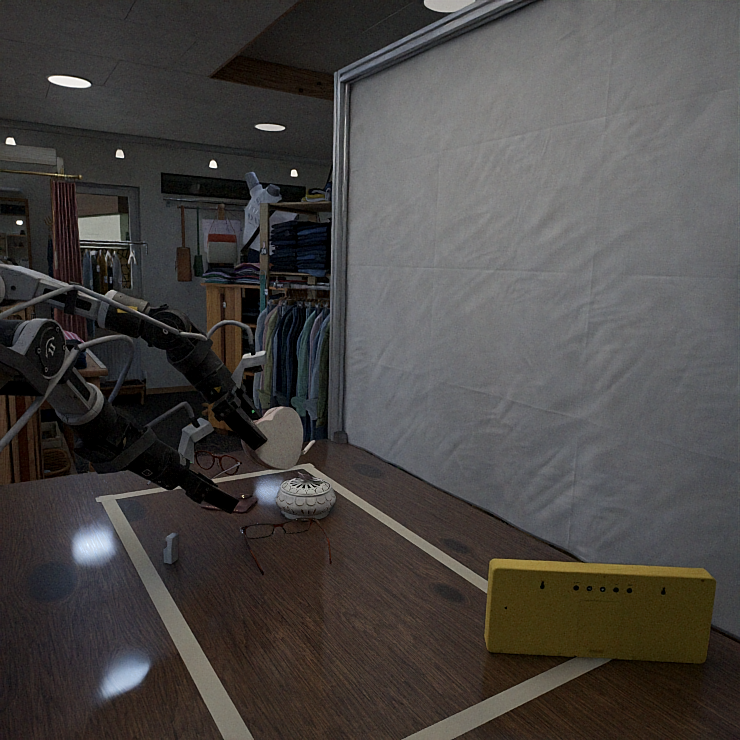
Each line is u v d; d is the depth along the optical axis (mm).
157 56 3310
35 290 866
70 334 3565
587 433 1005
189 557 1001
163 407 5731
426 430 1366
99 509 1180
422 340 1358
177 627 810
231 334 4676
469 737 636
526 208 1080
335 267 1597
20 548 1014
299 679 716
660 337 883
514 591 760
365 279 1545
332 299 1626
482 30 1142
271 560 999
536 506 1106
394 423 1480
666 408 882
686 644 762
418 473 1406
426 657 763
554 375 1053
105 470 852
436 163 1275
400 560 1012
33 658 739
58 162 4607
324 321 3628
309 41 3439
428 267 1322
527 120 1065
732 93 775
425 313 1342
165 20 2803
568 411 1037
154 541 1054
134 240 5992
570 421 1035
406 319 1411
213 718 651
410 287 1389
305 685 706
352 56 3667
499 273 1151
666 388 880
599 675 739
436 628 825
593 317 980
